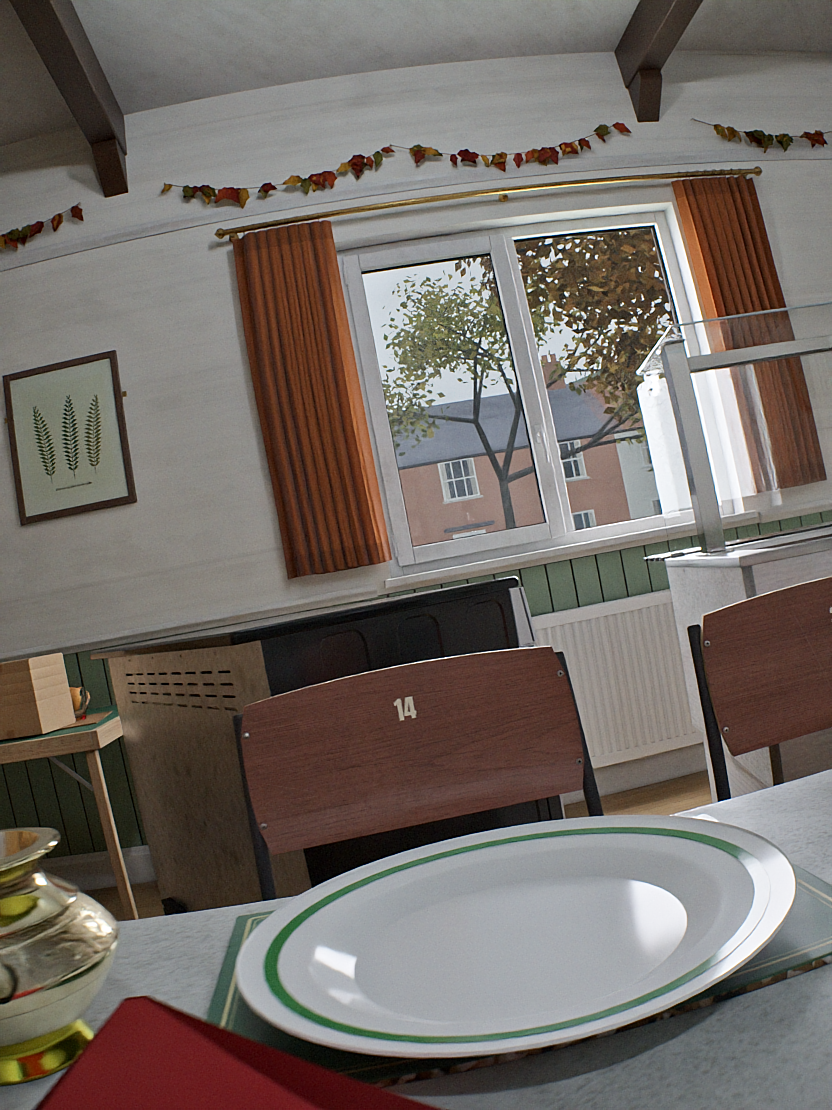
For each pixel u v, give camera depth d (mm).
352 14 2863
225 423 3201
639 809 2968
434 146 3299
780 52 3445
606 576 3283
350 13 2855
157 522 3170
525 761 1074
